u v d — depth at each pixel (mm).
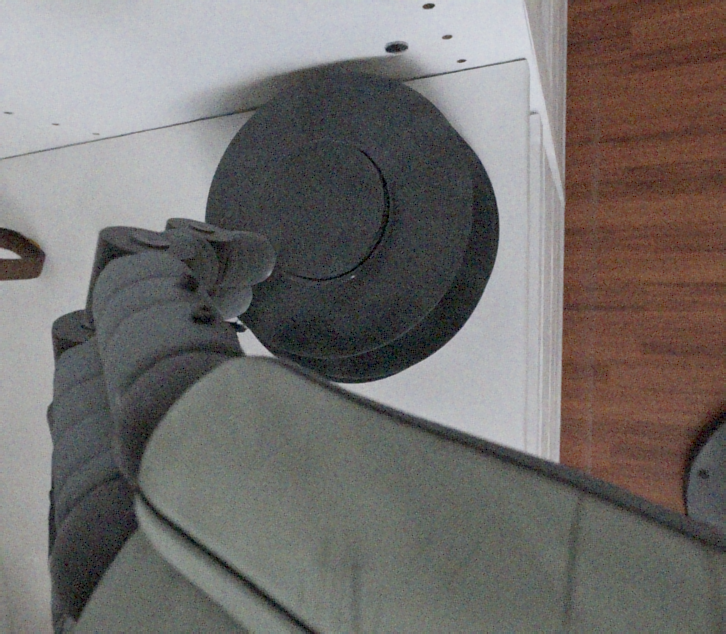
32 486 489
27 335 458
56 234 422
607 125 1047
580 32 1043
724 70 953
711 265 1005
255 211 256
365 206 227
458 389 292
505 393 281
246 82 276
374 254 231
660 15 982
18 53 227
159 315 51
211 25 207
